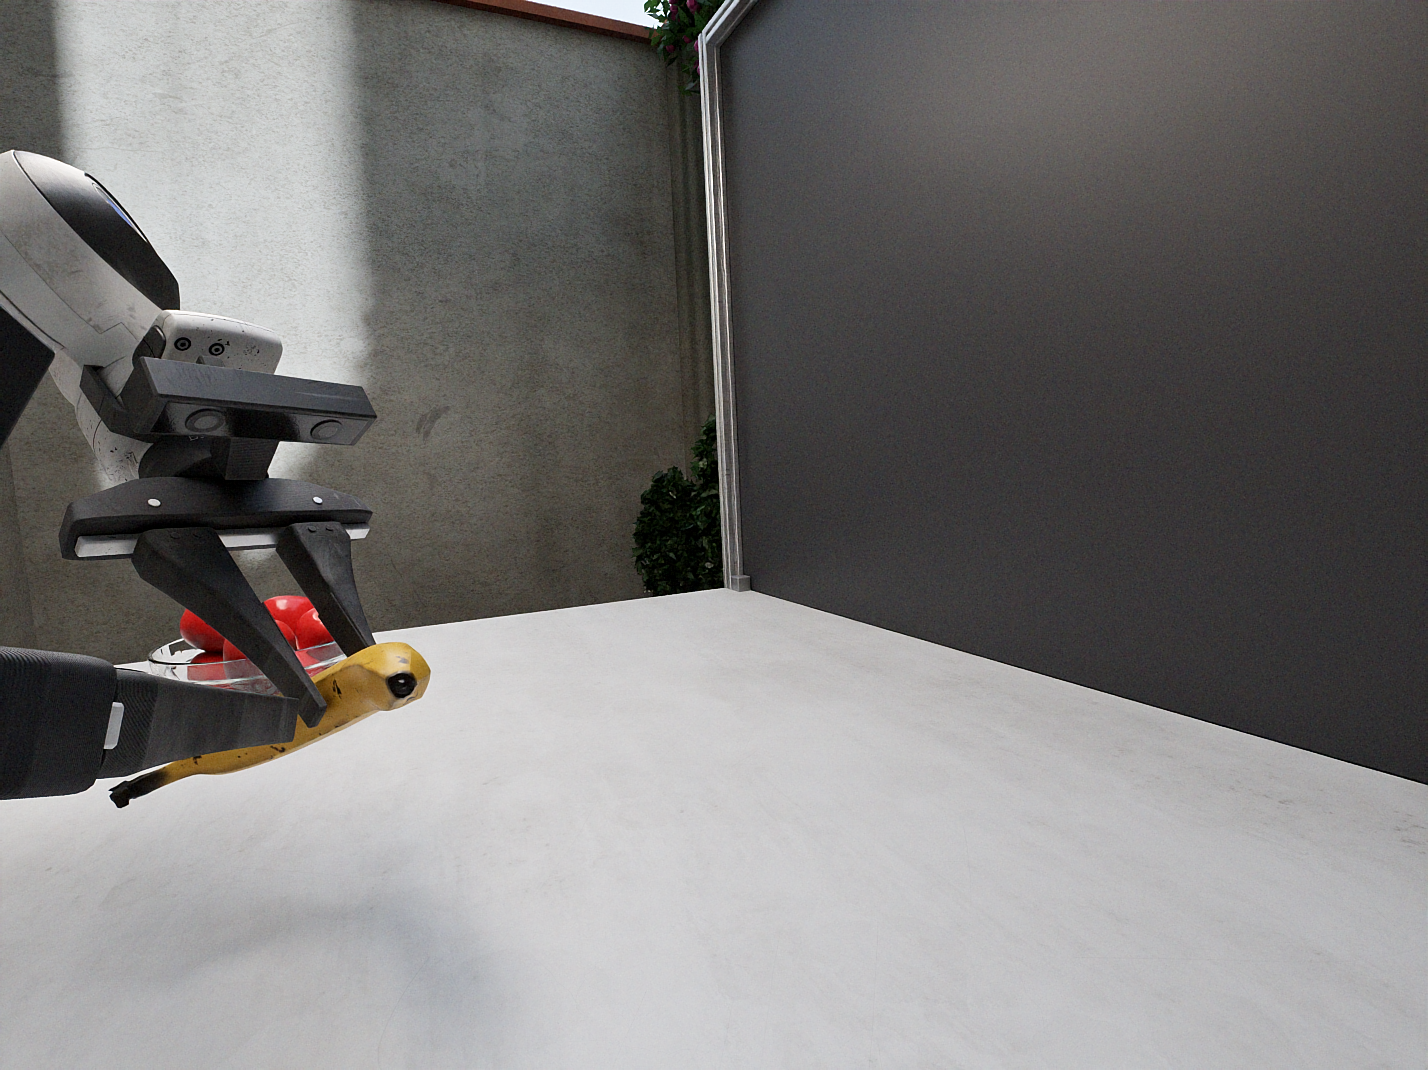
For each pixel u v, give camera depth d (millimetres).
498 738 649
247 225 2186
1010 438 767
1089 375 675
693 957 345
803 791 517
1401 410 462
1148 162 601
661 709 708
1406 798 448
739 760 577
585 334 2684
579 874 423
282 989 331
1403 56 438
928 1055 279
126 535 351
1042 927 352
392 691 300
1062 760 544
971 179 780
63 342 387
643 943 357
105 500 346
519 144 2524
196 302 2145
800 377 1129
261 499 416
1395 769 480
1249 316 543
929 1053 280
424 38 2360
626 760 587
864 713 669
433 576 2515
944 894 385
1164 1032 281
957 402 832
